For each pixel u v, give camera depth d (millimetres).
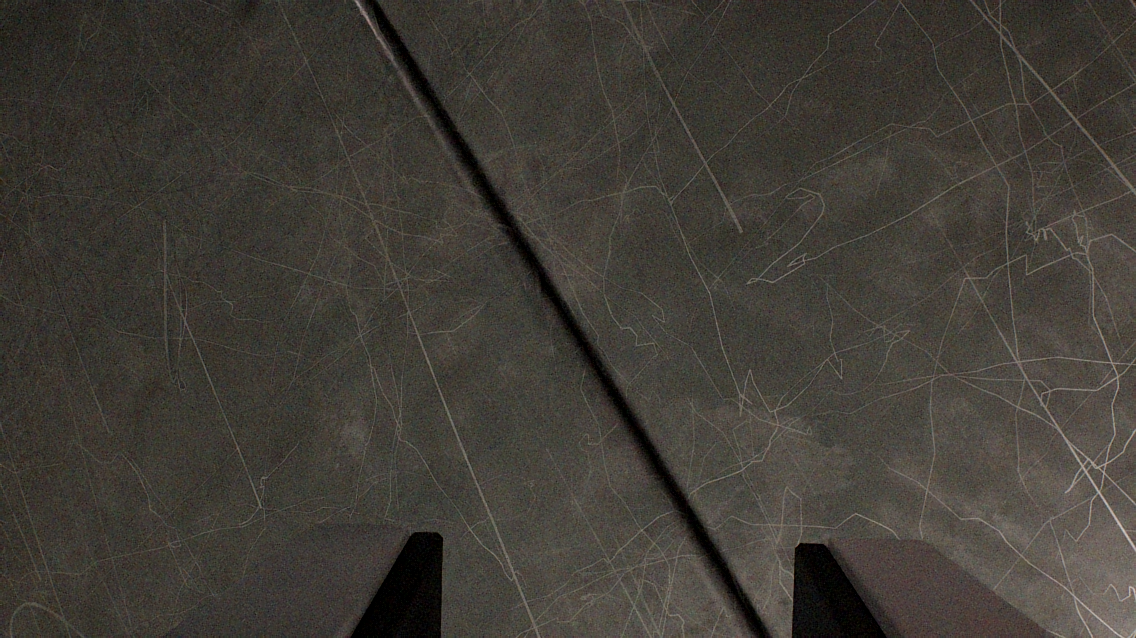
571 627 336
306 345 384
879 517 307
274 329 390
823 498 314
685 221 340
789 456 319
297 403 382
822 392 318
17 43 455
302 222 392
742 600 322
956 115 314
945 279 309
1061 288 298
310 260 388
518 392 352
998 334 302
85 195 431
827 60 330
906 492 306
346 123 390
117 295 418
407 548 100
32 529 418
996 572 295
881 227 318
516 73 368
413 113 381
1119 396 290
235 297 398
